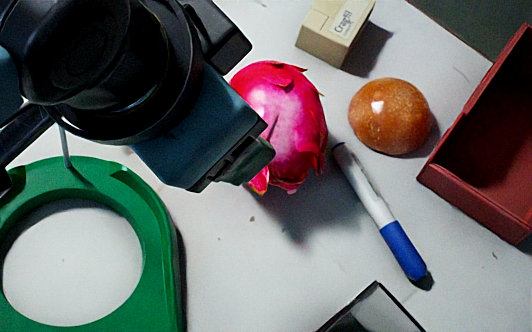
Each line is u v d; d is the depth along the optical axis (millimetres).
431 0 1861
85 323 576
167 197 638
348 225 653
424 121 690
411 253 630
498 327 630
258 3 760
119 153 652
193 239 624
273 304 607
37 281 585
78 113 311
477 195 645
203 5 340
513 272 657
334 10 724
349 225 654
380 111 679
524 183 699
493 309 637
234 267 617
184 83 299
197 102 327
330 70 733
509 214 642
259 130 364
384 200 672
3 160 324
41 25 218
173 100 299
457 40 779
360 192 657
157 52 291
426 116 692
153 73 292
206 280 608
